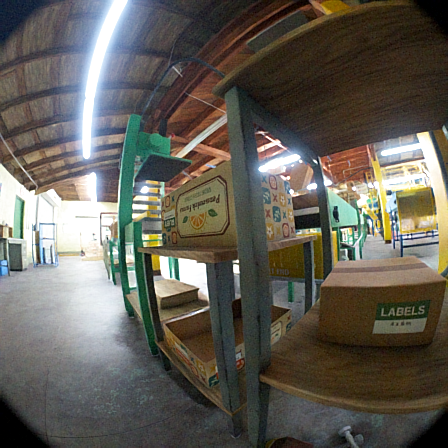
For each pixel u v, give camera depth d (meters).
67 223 7.355
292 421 0.270
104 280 2.293
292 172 2.609
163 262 4.610
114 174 5.578
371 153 3.645
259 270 0.214
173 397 0.414
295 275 0.746
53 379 0.250
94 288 1.801
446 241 0.335
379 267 0.282
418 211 1.586
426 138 0.373
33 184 3.226
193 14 1.186
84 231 8.111
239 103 0.233
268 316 0.218
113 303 1.384
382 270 0.258
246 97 0.250
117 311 1.210
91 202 8.565
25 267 2.039
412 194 1.724
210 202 0.435
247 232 0.220
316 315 0.357
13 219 2.213
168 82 2.703
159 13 0.974
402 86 0.147
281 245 0.405
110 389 0.368
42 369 0.259
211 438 0.230
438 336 0.092
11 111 0.776
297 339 0.275
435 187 0.410
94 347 0.632
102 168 5.096
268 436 0.225
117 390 0.377
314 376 0.164
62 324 0.748
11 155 1.475
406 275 0.189
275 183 0.507
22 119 1.152
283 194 0.537
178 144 3.489
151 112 3.361
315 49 0.146
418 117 0.205
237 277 2.467
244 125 0.231
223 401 0.264
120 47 1.273
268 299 0.222
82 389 0.296
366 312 0.201
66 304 1.112
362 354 0.171
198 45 1.882
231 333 0.281
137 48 1.464
